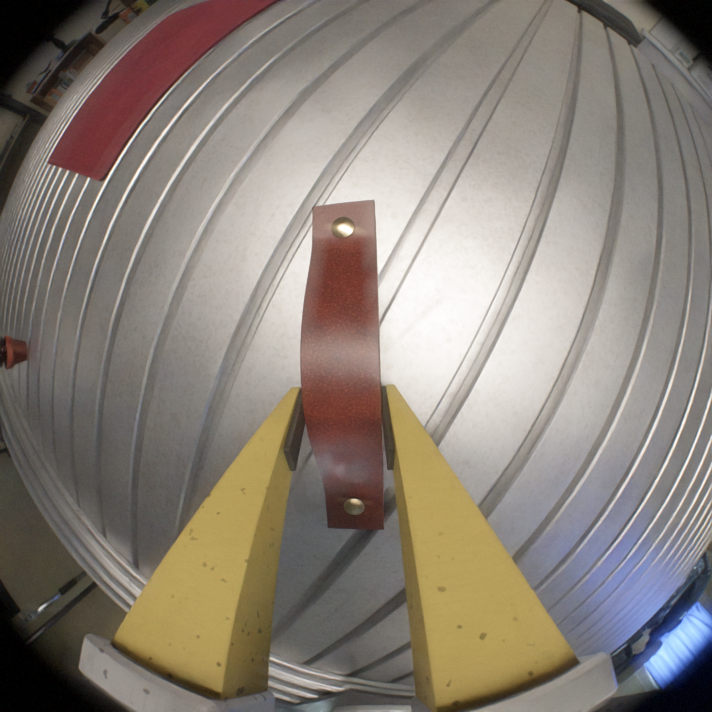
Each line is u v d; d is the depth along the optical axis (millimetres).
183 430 125
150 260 120
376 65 104
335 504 118
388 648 129
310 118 110
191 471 130
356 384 93
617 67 79
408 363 115
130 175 119
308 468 121
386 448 83
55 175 127
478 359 120
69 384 133
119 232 121
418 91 104
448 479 61
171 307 125
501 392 113
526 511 115
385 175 110
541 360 110
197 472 139
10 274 144
